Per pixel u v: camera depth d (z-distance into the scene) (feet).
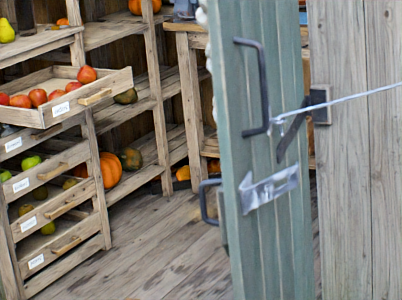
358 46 5.839
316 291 9.509
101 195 10.856
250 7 4.490
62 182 11.002
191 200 12.549
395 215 6.008
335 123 6.077
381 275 6.190
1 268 8.689
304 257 5.933
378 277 6.208
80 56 10.396
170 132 14.213
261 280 4.614
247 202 4.205
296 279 5.629
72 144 10.718
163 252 10.848
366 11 5.745
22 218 9.467
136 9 12.593
